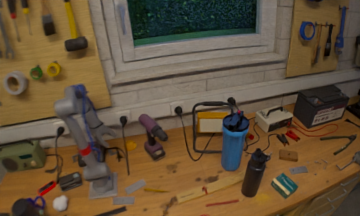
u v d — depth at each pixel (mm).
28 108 959
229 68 1121
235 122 771
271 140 1061
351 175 766
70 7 731
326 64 1208
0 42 757
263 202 742
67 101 622
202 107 1166
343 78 1308
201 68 1045
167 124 1234
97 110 1081
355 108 1306
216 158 999
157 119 1201
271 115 1122
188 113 1223
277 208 704
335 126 1075
